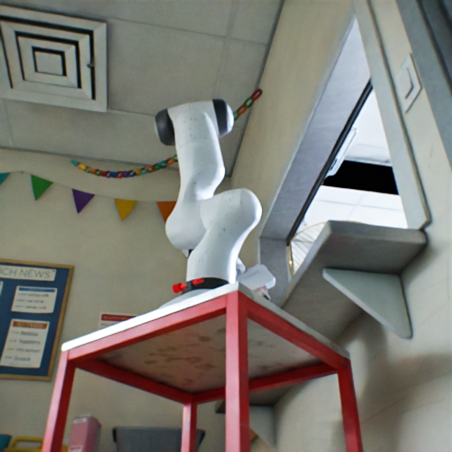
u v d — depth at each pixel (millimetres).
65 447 2231
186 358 1077
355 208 3820
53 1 2456
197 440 2165
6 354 2549
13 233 2956
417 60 1058
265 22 2547
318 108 1743
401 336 982
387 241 950
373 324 1151
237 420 705
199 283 1090
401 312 1002
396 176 1090
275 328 890
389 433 1028
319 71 1766
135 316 2811
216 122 1384
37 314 2700
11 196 3095
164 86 2879
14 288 2756
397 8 1207
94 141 3241
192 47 2668
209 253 1143
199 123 1283
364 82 1651
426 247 968
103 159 3371
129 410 2526
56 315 2716
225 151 3319
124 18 2531
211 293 852
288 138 2086
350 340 1265
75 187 3223
